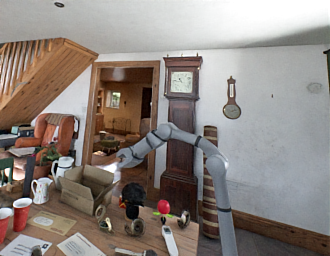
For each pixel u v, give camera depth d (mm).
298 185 2040
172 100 2554
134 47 2869
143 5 1618
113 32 2312
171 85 2593
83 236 831
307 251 1889
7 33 2684
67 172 1150
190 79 2501
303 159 2060
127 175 3469
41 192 1069
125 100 7935
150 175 2686
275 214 2076
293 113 2164
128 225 930
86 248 764
